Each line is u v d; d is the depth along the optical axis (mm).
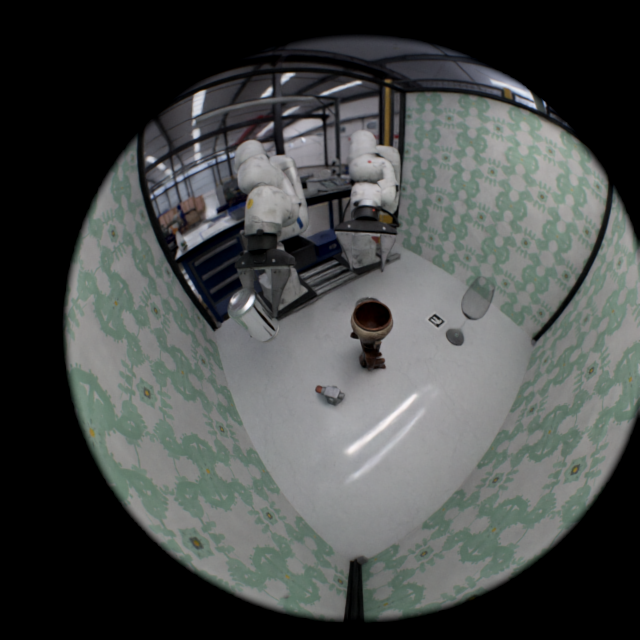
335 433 393
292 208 310
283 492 290
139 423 77
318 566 111
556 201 220
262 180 262
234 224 951
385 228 409
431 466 332
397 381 476
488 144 281
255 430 383
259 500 198
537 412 246
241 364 500
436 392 451
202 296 1085
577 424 99
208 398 296
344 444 377
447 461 335
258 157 240
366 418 417
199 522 56
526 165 230
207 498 103
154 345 178
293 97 624
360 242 679
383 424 406
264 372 488
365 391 460
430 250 801
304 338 562
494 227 488
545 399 245
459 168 441
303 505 274
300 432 391
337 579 88
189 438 160
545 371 321
